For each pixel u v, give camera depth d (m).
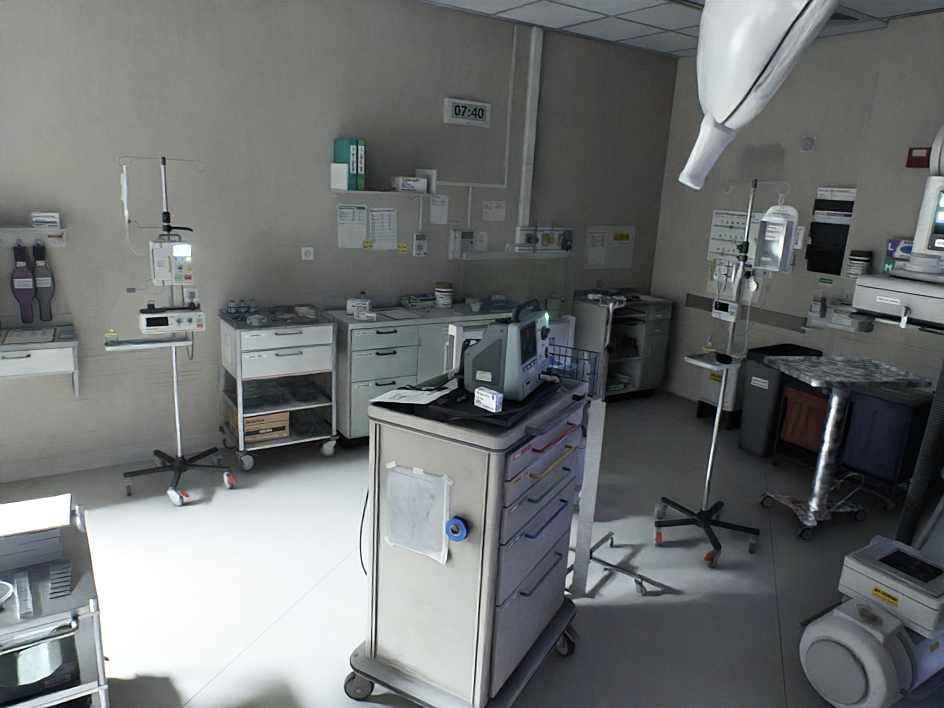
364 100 4.531
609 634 2.869
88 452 4.112
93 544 3.317
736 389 5.367
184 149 4.008
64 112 3.648
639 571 3.357
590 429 2.536
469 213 5.174
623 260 6.199
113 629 2.724
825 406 4.408
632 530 3.757
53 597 1.873
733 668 2.706
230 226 4.254
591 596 3.129
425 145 4.852
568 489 2.497
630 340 6.026
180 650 2.628
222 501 3.817
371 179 4.690
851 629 2.319
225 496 3.876
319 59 4.308
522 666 2.357
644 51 5.752
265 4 4.061
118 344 3.608
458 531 2.063
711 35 1.034
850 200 4.762
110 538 3.378
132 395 4.176
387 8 4.468
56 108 3.624
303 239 4.529
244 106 4.132
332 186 4.497
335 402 4.407
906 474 4.208
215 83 4.015
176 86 3.908
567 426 2.365
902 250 4.314
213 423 4.493
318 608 2.929
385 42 4.515
